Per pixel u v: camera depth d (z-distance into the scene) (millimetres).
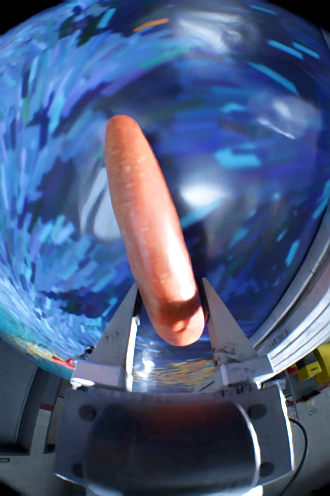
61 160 73
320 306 86
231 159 73
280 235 98
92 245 108
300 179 73
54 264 120
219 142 68
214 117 60
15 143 59
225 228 98
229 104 54
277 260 111
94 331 184
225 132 64
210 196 87
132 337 82
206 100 54
